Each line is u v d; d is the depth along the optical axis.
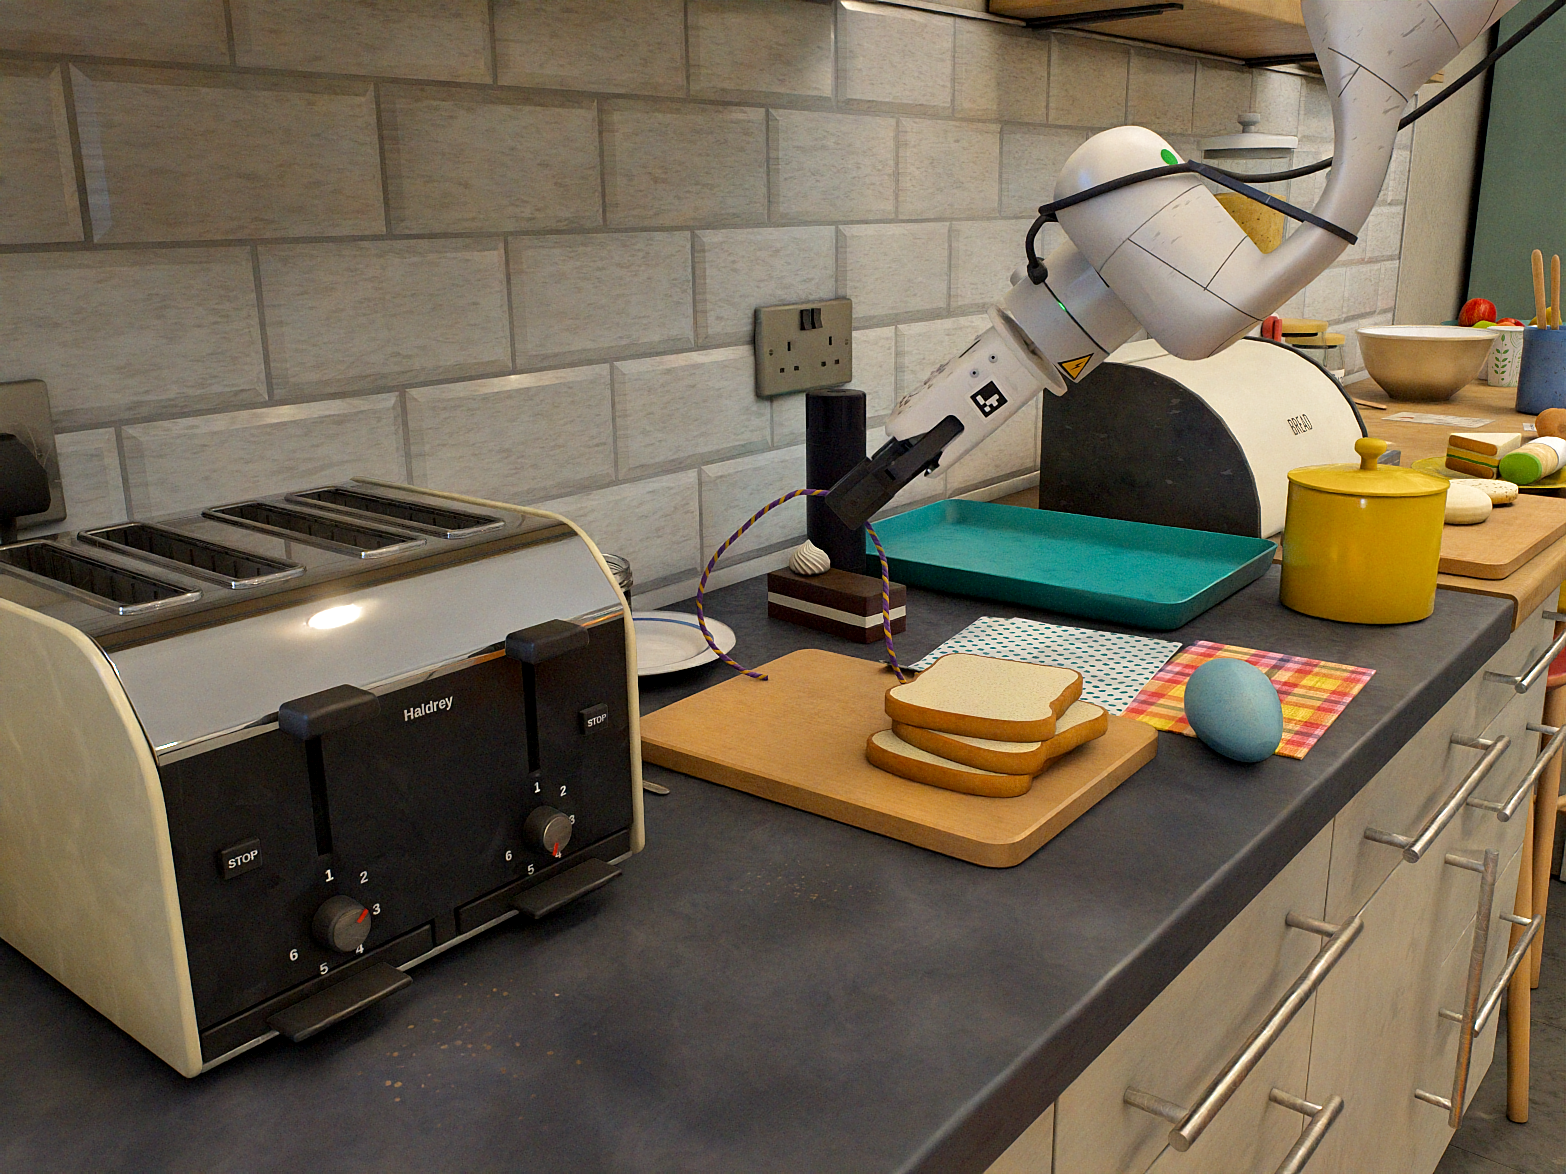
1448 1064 1.583
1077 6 1.491
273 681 0.576
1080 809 0.817
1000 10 1.520
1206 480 1.457
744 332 1.296
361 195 0.960
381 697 0.608
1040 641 1.143
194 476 0.898
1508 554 1.335
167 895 0.541
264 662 0.579
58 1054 0.603
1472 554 1.337
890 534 1.471
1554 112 3.036
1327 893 0.994
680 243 1.210
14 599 0.597
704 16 1.188
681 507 1.266
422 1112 0.561
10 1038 0.615
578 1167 0.528
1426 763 1.168
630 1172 0.524
